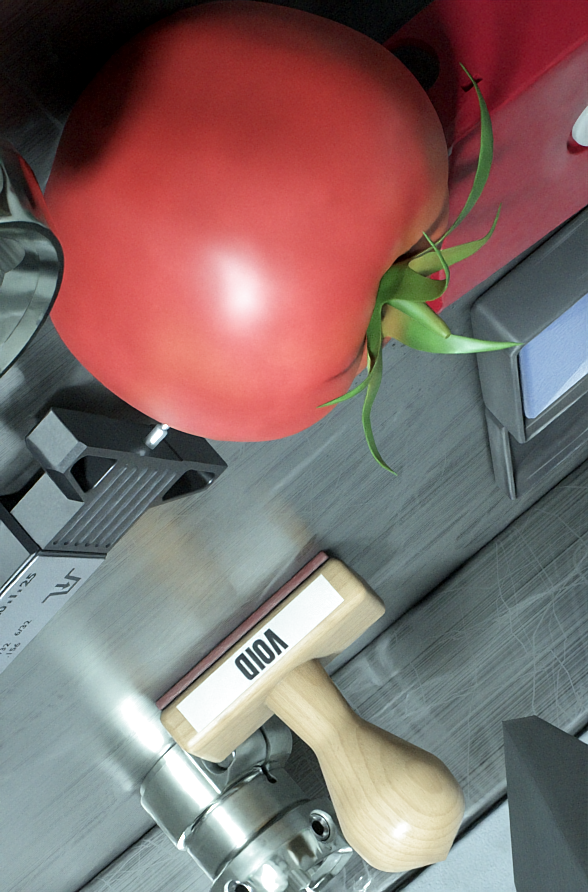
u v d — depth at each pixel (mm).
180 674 600
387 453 576
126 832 681
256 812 639
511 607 698
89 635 532
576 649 694
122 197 324
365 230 328
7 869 629
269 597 601
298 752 694
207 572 553
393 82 337
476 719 692
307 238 322
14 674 518
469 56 373
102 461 429
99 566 503
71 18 332
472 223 401
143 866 691
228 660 598
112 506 444
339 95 328
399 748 594
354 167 326
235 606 588
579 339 561
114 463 429
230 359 328
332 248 325
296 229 322
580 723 691
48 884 667
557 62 373
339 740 597
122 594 526
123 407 447
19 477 440
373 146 328
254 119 323
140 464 437
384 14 396
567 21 374
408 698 695
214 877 646
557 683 692
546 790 97
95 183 326
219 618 586
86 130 330
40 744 567
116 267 328
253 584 584
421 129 339
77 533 442
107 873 692
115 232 326
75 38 337
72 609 512
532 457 654
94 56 344
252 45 329
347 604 595
